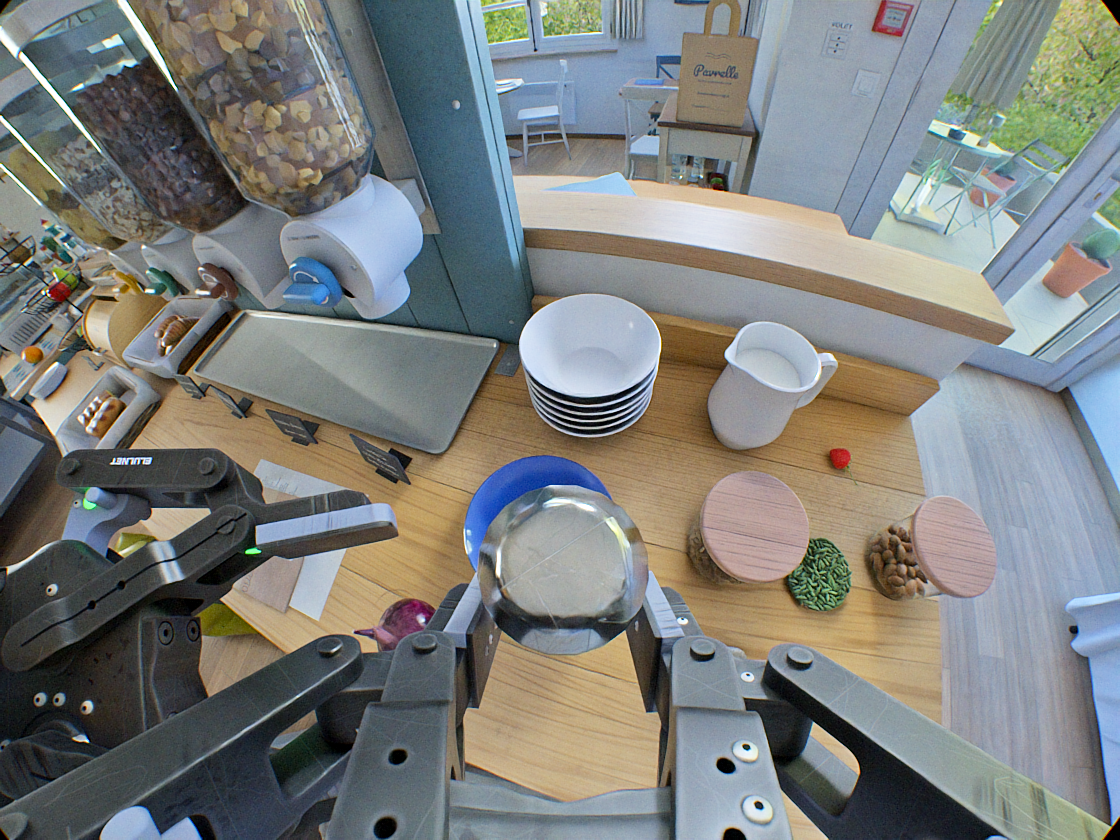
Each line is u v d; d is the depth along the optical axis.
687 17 2.148
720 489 0.295
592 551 0.065
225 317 0.754
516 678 0.309
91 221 0.322
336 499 0.091
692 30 2.223
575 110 3.116
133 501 0.074
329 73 0.172
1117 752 0.448
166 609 0.065
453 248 0.407
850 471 0.377
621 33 2.383
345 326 0.612
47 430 2.039
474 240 0.388
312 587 0.369
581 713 0.286
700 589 0.336
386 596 0.361
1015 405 1.251
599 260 0.428
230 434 0.514
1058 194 0.711
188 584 0.068
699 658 0.059
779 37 0.847
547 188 0.809
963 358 0.326
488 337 0.540
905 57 0.673
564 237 0.405
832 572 0.316
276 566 0.381
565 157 3.089
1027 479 1.058
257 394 0.536
